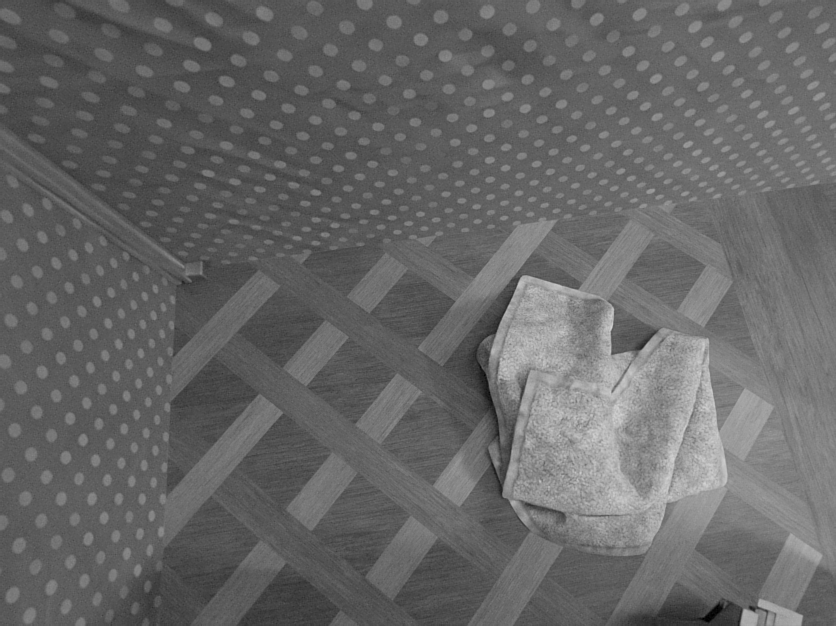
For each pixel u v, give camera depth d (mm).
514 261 623
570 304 598
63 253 446
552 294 603
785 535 523
